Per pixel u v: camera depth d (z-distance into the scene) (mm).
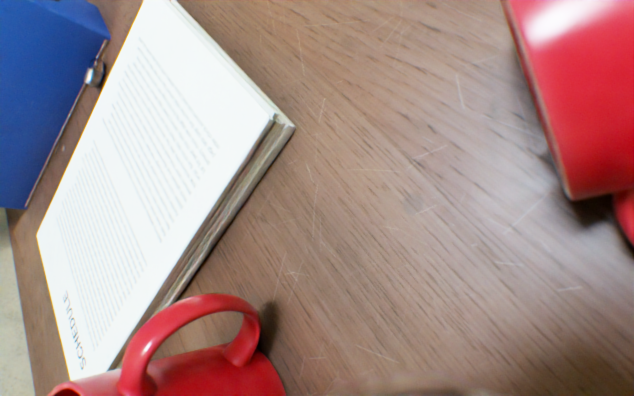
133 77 309
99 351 288
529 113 148
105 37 402
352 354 183
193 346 257
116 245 292
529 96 149
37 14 356
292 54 233
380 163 186
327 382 189
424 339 163
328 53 215
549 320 136
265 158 225
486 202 154
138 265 268
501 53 158
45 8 356
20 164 455
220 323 243
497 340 146
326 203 203
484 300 150
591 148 83
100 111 341
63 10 373
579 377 129
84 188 342
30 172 470
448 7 175
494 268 149
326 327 194
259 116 209
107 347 282
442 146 168
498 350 145
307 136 217
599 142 81
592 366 127
